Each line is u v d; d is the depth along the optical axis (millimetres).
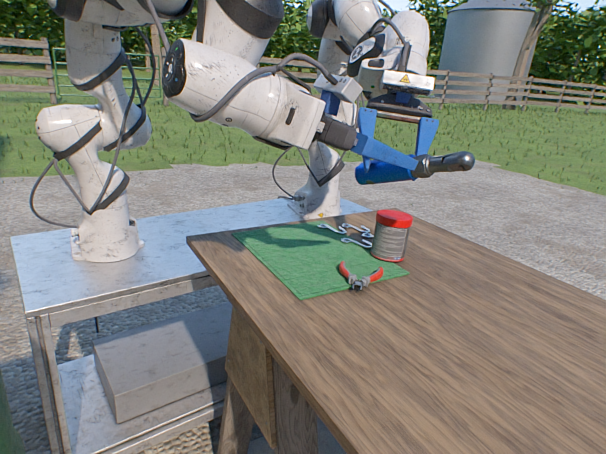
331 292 762
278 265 848
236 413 1101
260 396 814
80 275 1022
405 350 618
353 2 1021
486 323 700
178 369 1261
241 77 508
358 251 939
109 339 1373
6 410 636
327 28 1194
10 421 654
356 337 640
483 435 480
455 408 516
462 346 636
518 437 481
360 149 576
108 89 946
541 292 816
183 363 1287
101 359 1281
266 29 548
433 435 476
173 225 1365
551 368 601
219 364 1329
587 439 485
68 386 1307
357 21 1026
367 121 780
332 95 593
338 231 1031
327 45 1299
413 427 484
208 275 1100
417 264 900
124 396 1166
